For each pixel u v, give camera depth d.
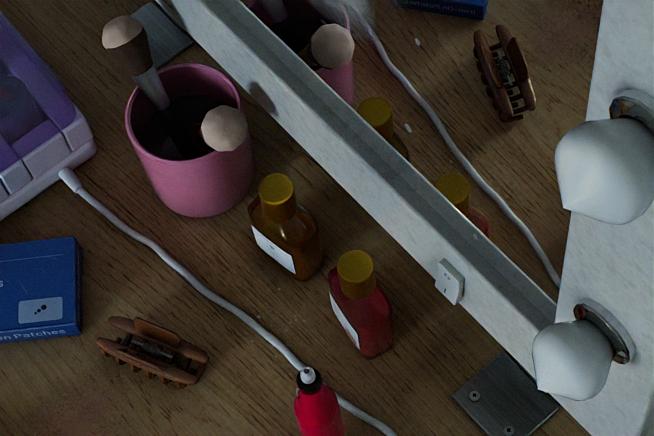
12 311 1.086
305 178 1.142
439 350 1.066
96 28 1.226
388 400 1.052
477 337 1.068
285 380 1.066
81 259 1.127
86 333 1.098
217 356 1.080
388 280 1.095
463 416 1.041
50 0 1.244
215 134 0.994
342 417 1.049
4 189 1.111
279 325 1.087
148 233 1.132
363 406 1.051
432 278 1.093
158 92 1.070
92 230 1.138
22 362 1.091
